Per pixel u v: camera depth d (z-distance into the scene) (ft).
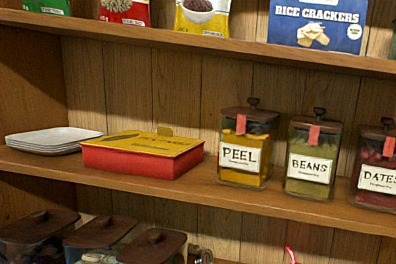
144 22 1.566
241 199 1.460
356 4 1.359
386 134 1.474
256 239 2.295
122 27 1.259
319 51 1.204
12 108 1.772
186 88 2.024
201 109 2.054
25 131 1.871
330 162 1.493
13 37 1.720
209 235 2.329
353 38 1.400
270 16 1.437
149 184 1.482
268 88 1.966
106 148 1.527
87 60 2.041
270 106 1.998
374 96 1.910
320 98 1.949
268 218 2.233
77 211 2.391
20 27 1.743
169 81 2.022
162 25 1.925
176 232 1.927
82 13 1.957
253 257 2.343
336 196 1.678
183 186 1.517
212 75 1.981
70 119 2.178
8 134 1.771
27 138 1.743
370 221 1.420
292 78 1.932
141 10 1.540
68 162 1.619
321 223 1.416
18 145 1.617
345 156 2.039
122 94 2.083
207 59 1.955
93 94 2.105
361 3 1.355
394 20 1.610
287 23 1.432
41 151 1.603
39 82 1.916
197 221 2.312
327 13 1.388
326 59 1.209
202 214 2.283
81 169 1.549
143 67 2.014
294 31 1.436
